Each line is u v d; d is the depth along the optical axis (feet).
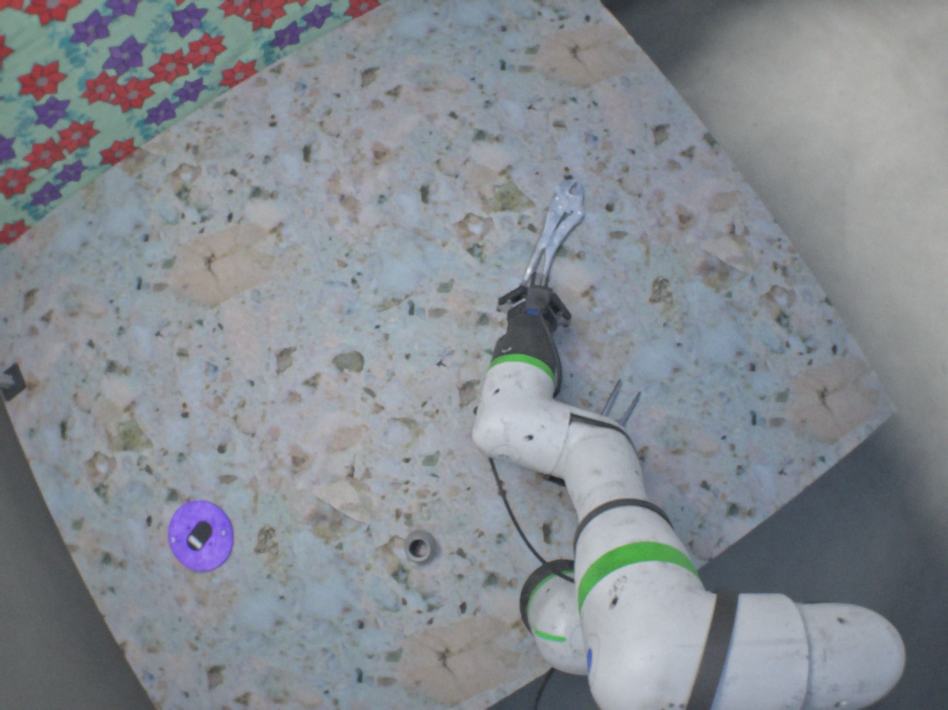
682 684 1.524
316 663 3.541
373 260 3.921
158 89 3.689
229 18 3.523
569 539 3.657
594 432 2.873
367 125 4.068
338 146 4.045
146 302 3.886
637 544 1.970
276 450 3.740
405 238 3.943
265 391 3.795
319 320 3.863
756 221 3.963
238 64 3.948
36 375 3.812
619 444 2.769
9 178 3.445
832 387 3.791
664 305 3.874
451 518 3.678
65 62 3.003
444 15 4.208
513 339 3.188
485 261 3.918
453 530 3.667
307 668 3.536
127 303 3.886
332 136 4.057
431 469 3.723
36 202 3.809
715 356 3.824
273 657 3.544
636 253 3.926
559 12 4.213
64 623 3.489
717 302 3.877
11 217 3.750
